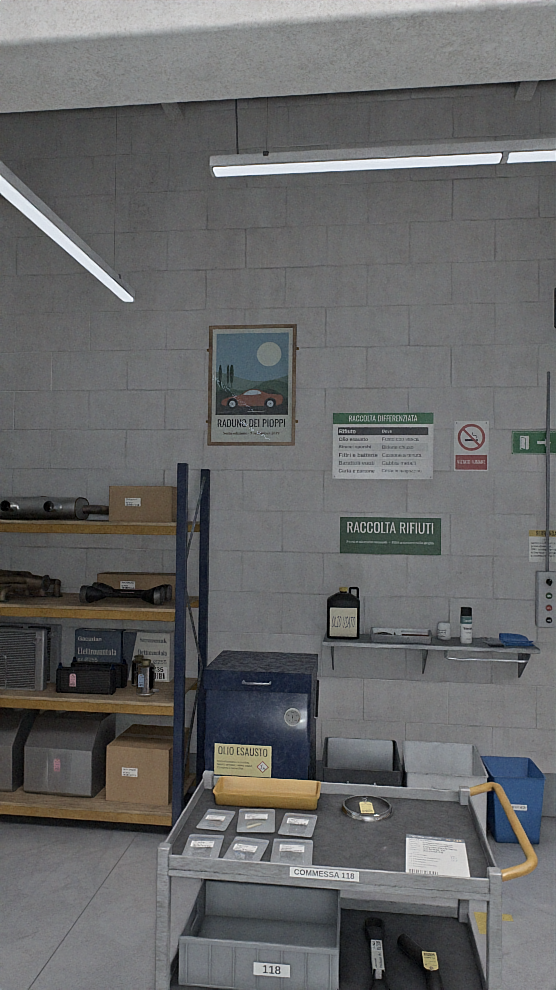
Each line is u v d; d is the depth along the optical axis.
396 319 4.153
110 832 3.729
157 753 3.766
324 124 4.228
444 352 4.115
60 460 4.395
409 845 1.764
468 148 2.906
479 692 4.053
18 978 2.565
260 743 3.582
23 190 2.646
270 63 1.923
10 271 4.460
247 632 4.229
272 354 4.232
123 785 3.793
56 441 4.400
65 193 4.424
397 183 4.167
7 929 2.862
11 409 4.442
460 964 1.822
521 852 3.567
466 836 1.818
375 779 3.557
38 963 2.651
